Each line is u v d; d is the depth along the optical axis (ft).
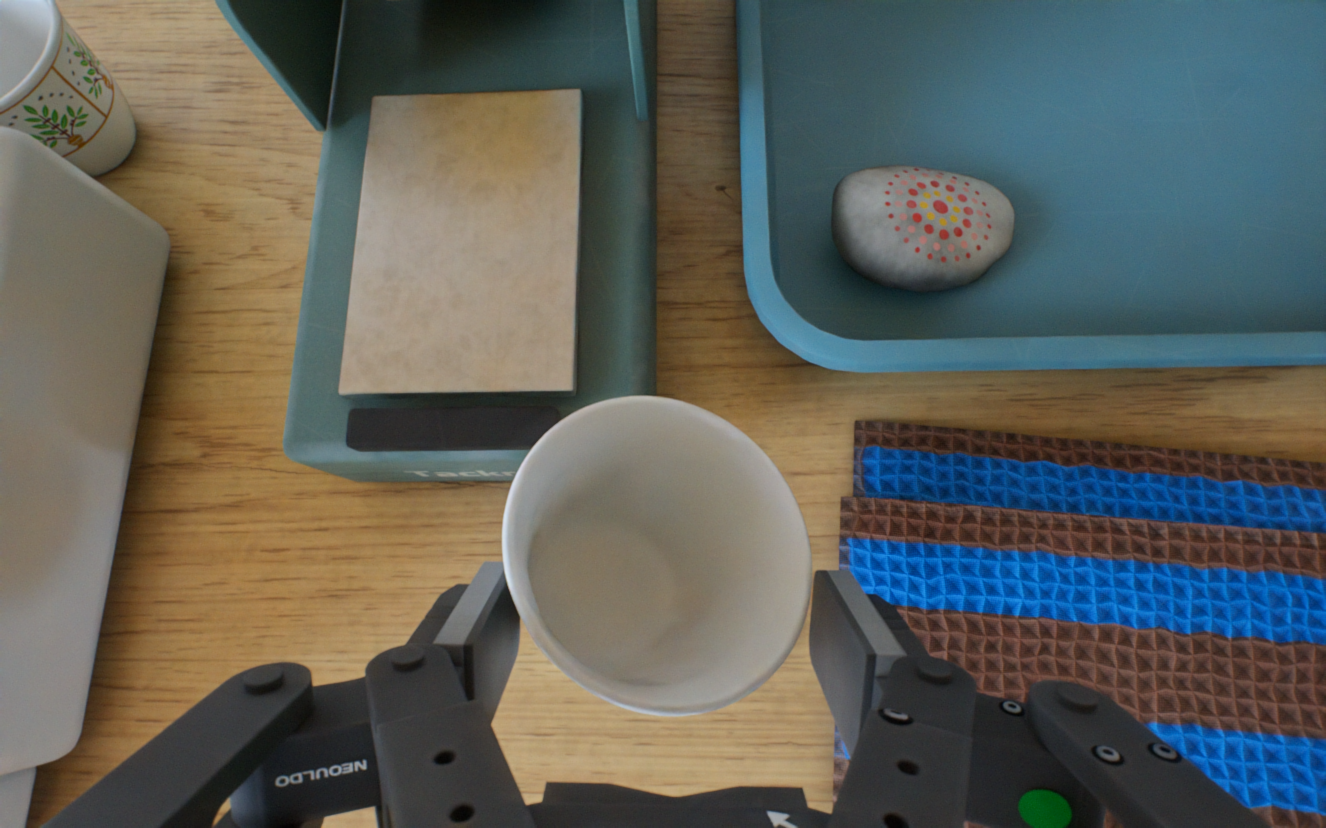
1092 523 0.715
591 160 0.703
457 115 0.698
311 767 0.309
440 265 0.659
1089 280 0.809
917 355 0.672
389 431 0.617
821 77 0.892
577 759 0.721
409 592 0.770
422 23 0.754
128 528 0.803
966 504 0.735
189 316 0.865
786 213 0.849
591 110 0.717
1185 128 0.850
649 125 0.726
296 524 0.795
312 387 0.658
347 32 0.755
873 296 0.817
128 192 0.912
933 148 0.860
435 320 0.646
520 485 0.426
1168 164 0.840
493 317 0.644
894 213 0.751
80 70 0.806
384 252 0.665
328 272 0.687
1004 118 0.866
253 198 0.901
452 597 0.440
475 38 0.745
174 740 0.274
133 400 0.782
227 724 0.284
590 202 0.691
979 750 0.317
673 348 0.824
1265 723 0.663
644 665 0.544
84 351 0.720
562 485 0.510
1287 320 0.787
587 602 0.573
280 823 0.309
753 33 0.769
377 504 0.796
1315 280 0.796
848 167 0.860
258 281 0.872
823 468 0.781
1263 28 0.879
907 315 0.810
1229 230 0.816
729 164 0.880
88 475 0.723
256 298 0.866
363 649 0.758
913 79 0.885
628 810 0.249
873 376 0.804
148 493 0.812
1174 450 0.751
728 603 0.527
